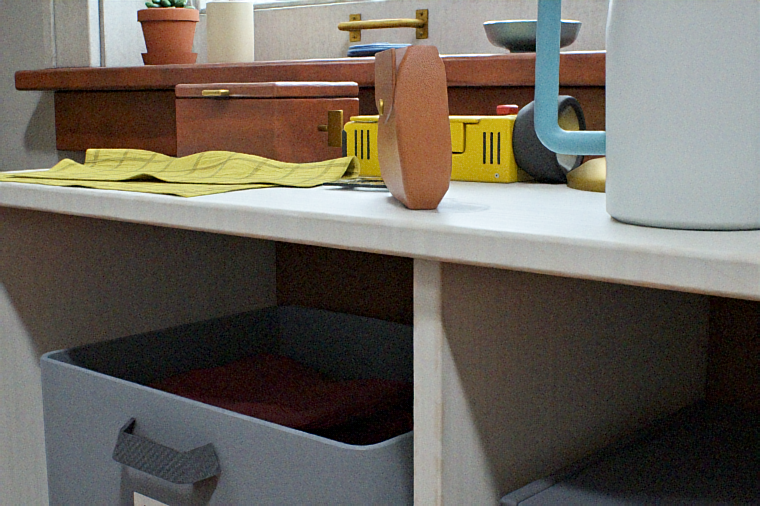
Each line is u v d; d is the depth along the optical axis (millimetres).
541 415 682
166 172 899
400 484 694
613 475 621
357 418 904
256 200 692
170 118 1310
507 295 641
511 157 801
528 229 541
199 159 903
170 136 1314
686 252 474
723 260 463
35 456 981
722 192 524
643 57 532
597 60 874
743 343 842
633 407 775
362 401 915
